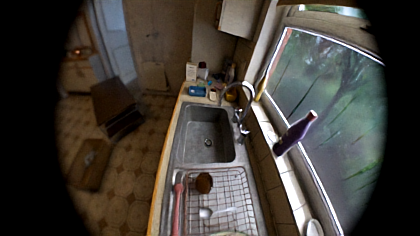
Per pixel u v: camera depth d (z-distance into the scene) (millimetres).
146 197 853
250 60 741
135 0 910
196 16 842
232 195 418
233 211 370
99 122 816
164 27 1264
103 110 933
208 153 709
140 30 1195
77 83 1121
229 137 702
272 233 315
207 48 1076
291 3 354
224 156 723
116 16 1190
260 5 555
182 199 360
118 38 1418
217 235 278
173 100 2044
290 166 420
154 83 1800
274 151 454
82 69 1018
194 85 980
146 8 1026
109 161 917
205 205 366
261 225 336
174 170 428
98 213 533
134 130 1339
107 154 920
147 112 1648
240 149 602
